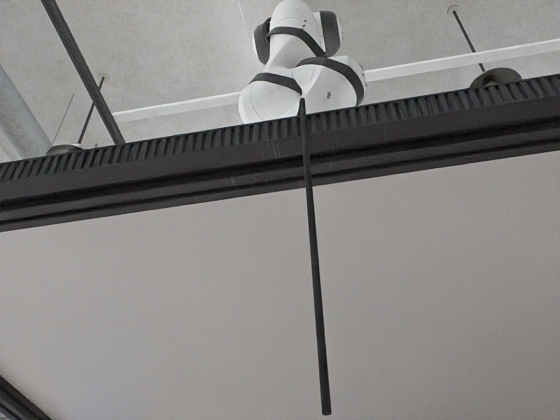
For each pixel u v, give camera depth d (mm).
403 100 700
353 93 1031
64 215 759
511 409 1346
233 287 952
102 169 715
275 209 816
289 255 894
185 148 714
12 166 748
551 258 921
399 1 3965
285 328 1051
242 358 1128
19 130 3525
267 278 937
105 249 870
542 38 4212
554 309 1033
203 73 4339
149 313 1001
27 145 3607
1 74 3321
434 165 712
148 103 4525
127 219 822
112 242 858
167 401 1257
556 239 886
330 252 892
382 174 721
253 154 704
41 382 1175
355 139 692
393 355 1138
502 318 1050
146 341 1070
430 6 4000
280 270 922
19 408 1191
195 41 4141
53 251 869
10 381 1167
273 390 1234
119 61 4241
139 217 820
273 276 933
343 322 1043
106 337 1055
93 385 1191
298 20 1157
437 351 1132
